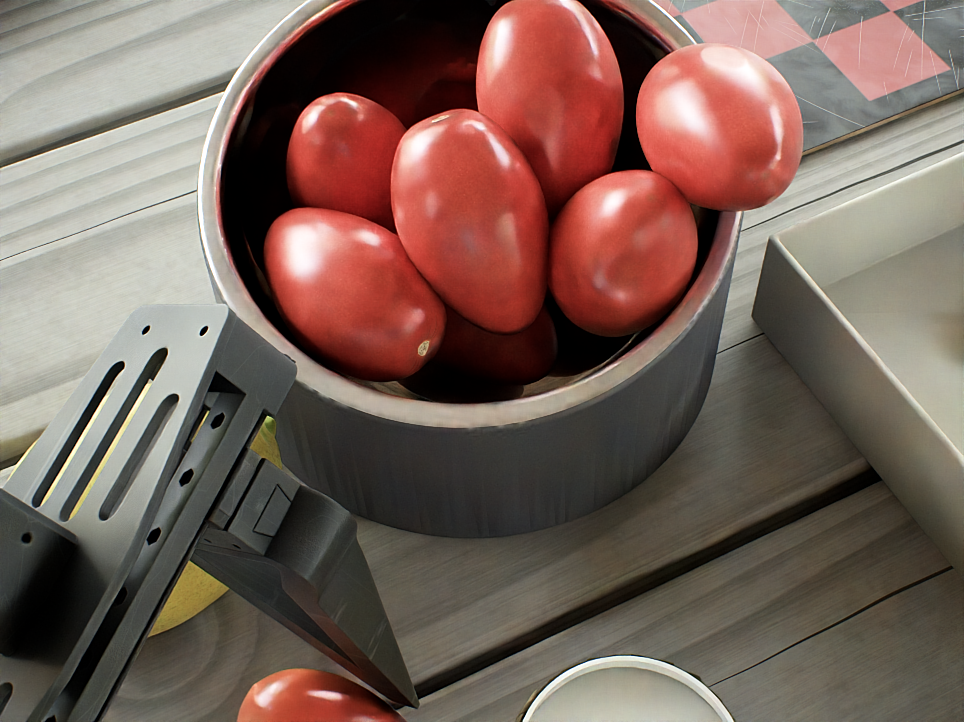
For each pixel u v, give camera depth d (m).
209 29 0.635
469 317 0.452
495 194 0.428
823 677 0.449
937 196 0.530
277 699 0.363
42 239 0.563
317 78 0.511
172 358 0.323
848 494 0.507
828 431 0.504
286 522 0.329
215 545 0.339
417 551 0.478
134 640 0.305
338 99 0.465
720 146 0.400
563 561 0.475
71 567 0.298
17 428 0.510
